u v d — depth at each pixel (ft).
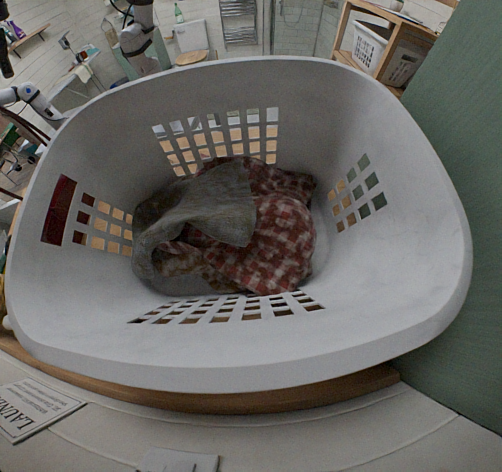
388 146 0.593
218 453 0.419
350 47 3.780
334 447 0.398
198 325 0.510
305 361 0.280
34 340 0.268
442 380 0.432
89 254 0.707
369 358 0.274
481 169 0.329
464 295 0.296
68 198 1.025
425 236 0.475
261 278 0.891
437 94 0.405
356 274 0.748
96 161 0.759
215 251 0.918
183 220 0.736
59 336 0.331
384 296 0.489
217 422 0.609
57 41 2.588
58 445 0.243
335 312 0.483
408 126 0.479
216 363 0.290
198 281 1.078
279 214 0.867
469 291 0.397
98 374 0.260
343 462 0.322
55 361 0.258
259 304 0.724
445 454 0.197
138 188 1.082
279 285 0.894
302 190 1.120
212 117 5.649
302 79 0.688
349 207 0.907
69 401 0.491
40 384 0.511
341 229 1.181
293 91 0.746
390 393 0.616
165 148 1.439
